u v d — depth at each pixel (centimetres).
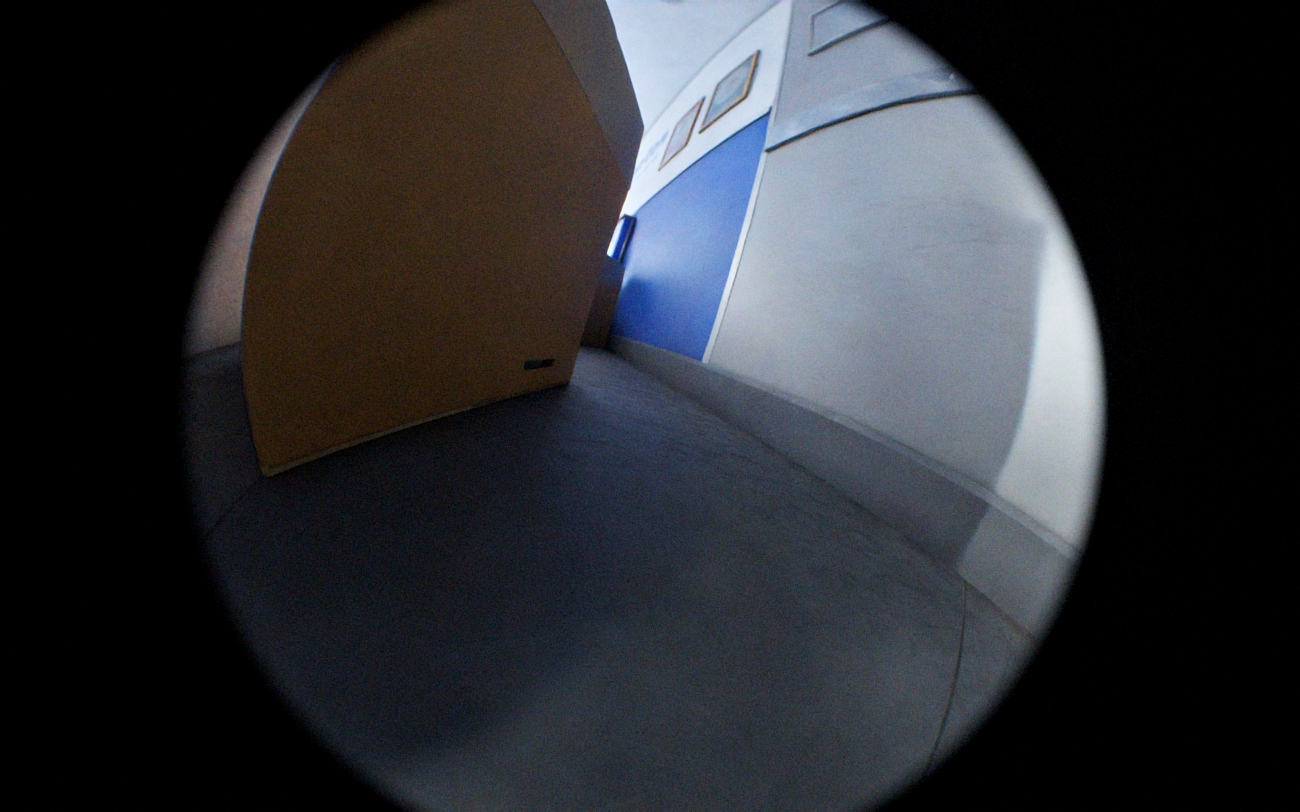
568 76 11.6
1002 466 11.8
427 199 9.8
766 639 8.6
